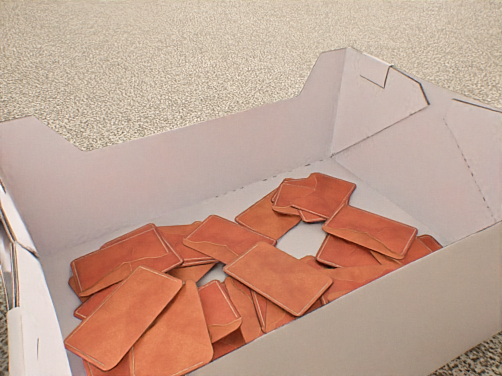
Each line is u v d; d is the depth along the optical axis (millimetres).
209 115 827
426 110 513
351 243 524
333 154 690
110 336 408
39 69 1002
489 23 1228
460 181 502
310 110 627
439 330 362
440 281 311
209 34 1220
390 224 545
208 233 536
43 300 300
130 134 768
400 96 531
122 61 1051
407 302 302
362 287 260
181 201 591
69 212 514
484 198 478
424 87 507
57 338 302
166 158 543
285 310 418
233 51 1111
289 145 642
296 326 244
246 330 406
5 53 1074
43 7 1395
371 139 607
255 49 1122
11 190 463
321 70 600
